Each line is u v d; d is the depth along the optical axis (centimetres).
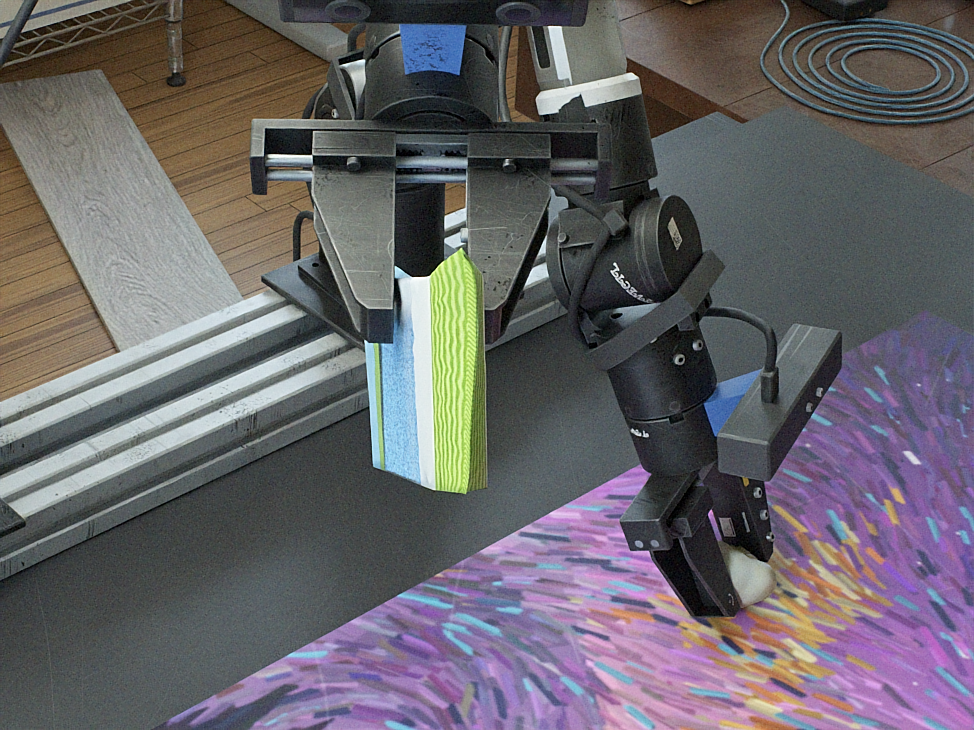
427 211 144.3
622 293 119.7
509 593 130.4
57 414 137.1
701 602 128.4
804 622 129.5
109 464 133.1
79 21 384.2
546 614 129.0
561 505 138.2
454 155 92.5
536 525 135.9
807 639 128.2
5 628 126.5
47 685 122.7
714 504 124.7
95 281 313.1
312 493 138.1
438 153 91.4
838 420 146.7
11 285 313.0
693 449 123.5
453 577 131.4
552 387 149.0
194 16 387.9
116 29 352.4
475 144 89.9
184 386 144.0
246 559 132.5
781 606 130.6
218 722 120.4
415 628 127.5
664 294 119.1
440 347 83.0
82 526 132.4
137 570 131.2
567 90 118.0
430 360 83.6
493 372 150.2
